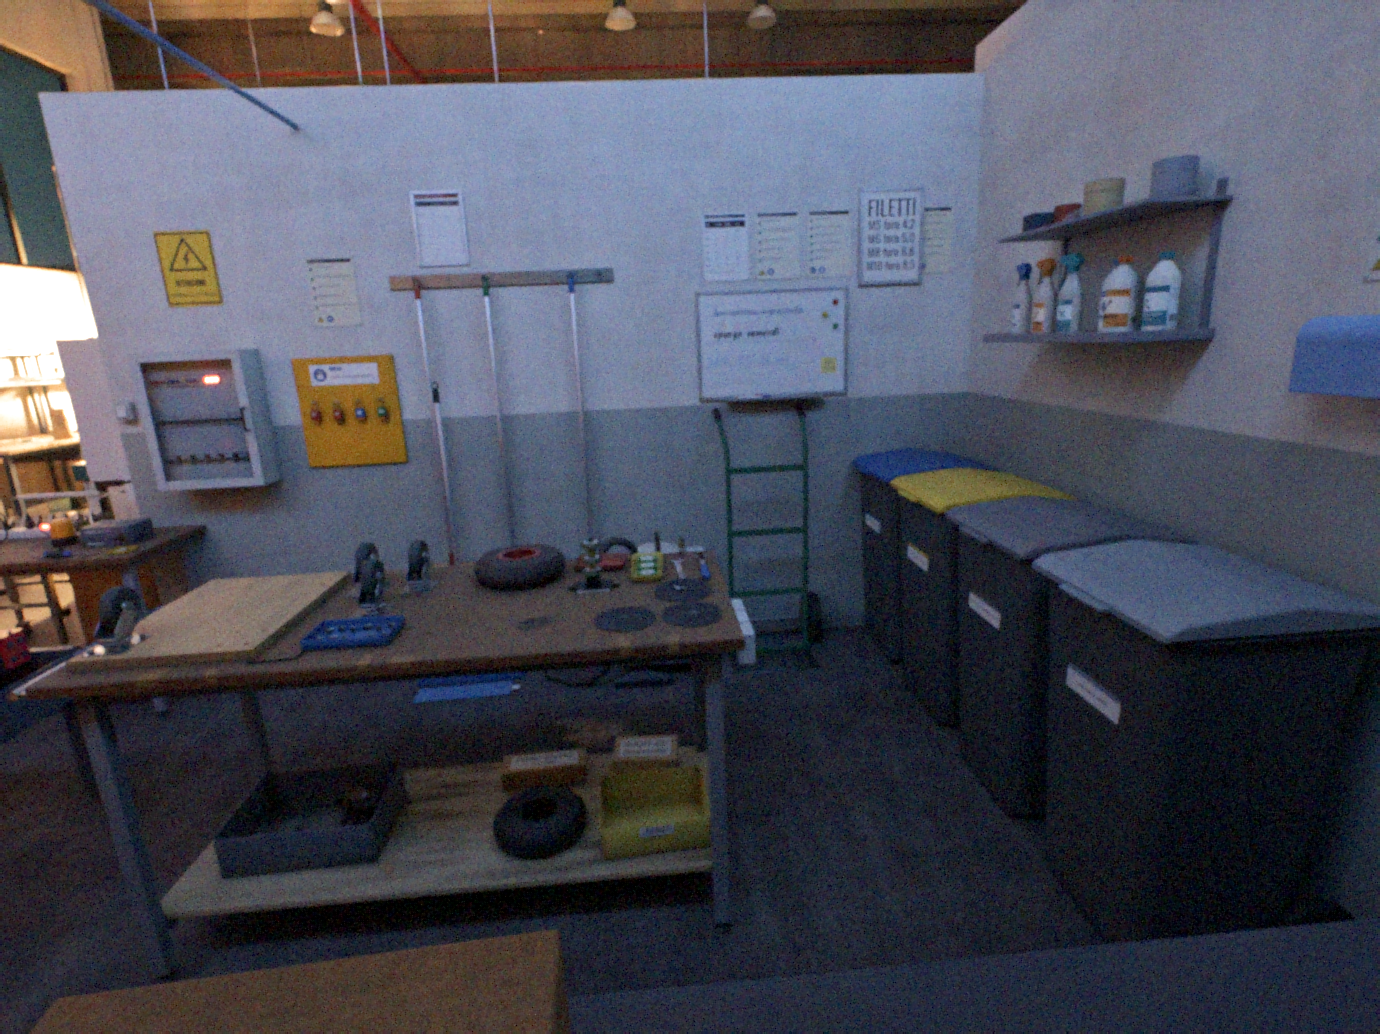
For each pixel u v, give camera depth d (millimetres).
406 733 2879
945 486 2673
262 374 3218
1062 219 2419
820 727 2792
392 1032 183
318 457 3314
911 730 2744
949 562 2540
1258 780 1528
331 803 2153
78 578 3537
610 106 3064
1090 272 2490
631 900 1969
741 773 2520
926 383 3456
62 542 3057
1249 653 1435
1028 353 2918
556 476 3435
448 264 3161
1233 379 1915
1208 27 1929
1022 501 2349
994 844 2122
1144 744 1532
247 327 3172
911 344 3405
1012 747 2151
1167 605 1489
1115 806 1656
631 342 3308
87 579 3543
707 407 3407
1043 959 311
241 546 3406
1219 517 1989
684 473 3477
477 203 3118
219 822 2376
